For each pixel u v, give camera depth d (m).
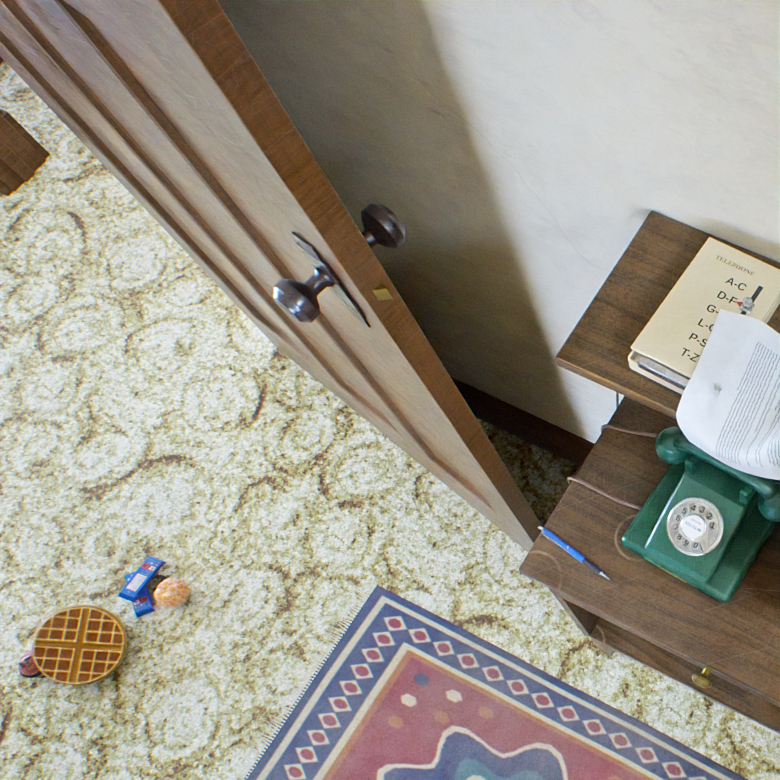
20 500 2.067
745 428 0.941
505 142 1.075
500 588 1.987
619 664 1.923
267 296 1.585
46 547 2.023
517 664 1.921
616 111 0.926
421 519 2.050
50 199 2.398
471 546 2.025
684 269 1.019
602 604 1.258
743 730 1.870
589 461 1.342
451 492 2.075
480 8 0.885
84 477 2.089
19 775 1.835
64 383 2.184
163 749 1.855
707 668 1.296
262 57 1.167
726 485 1.232
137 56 0.825
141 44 0.728
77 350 2.220
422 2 0.918
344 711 1.881
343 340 1.397
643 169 0.992
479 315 1.610
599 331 0.987
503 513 1.708
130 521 2.047
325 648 1.936
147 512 2.056
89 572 2.001
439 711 1.880
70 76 1.116
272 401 2.166
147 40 0.704
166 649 1.935
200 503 2.064
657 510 1.276
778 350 0.971
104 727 1.872
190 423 2.143
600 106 0.931
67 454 2.111
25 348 2.222
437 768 1.836
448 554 2.017
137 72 0.878
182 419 2.147
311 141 1.314
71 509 2.058
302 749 1.852
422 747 1.852
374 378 1.513
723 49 0.783
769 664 1.226
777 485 1.210
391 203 1.372
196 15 0.629
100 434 2.132
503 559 2.013
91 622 1.885
